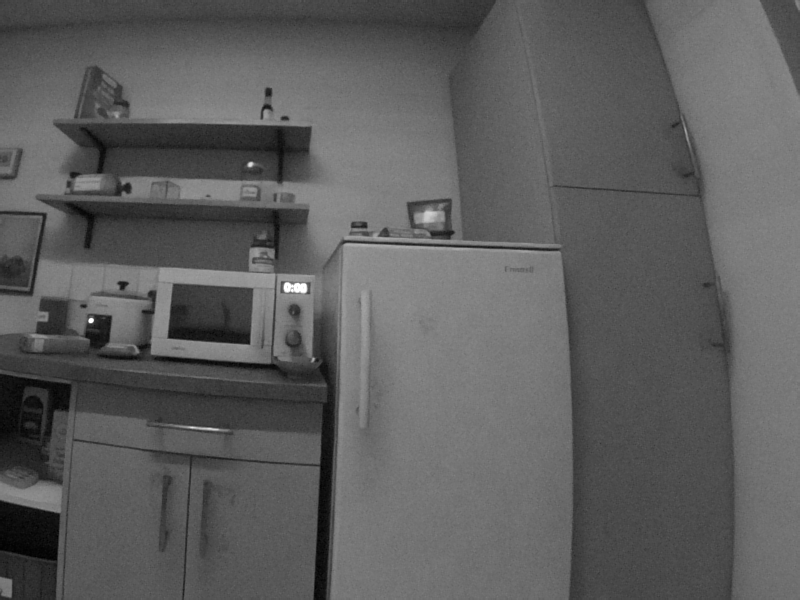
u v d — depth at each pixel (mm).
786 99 667
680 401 790
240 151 1627
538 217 998
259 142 1541
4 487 851
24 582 801
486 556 698
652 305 851
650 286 863
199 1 1697
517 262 847
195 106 1690
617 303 858
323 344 1241
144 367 886
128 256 1537
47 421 1175
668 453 763
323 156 1605
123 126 1448
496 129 1242
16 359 850
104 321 1154
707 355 811
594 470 768
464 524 718
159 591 750
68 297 1495
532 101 1031
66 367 842
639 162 944
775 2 704
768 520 630
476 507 725
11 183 1642
